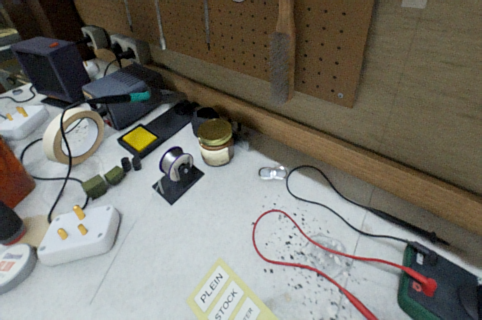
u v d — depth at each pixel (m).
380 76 0.375
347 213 0.401
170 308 0.314
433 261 0.304
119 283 0.340
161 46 0.526
